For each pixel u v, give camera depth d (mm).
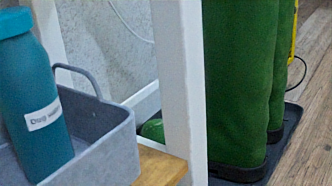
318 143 715
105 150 326
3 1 479
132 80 781
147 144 476
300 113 801
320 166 650
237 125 571
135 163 375
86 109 418
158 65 370
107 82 712
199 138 412
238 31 484
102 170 329
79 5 605
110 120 396
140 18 758
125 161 357
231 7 471
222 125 585
